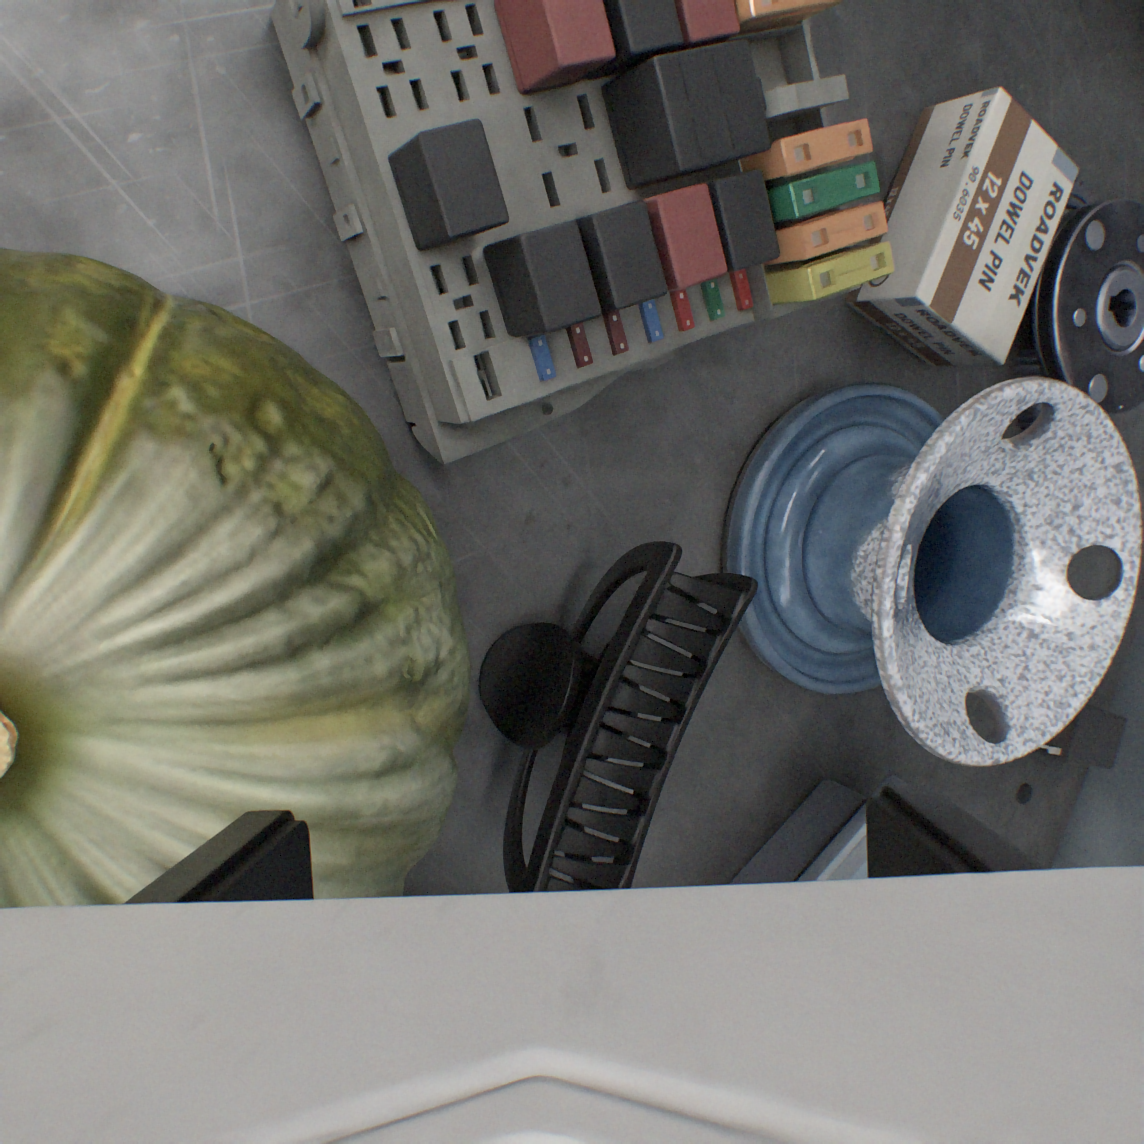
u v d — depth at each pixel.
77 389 0.143
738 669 0.341
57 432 0.139
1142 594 0.448
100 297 0.158
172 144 0.231
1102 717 0.411
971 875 0.051
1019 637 0.310
